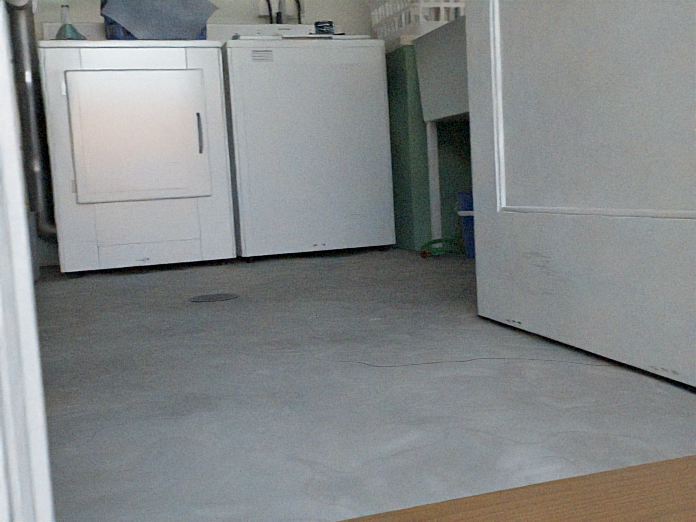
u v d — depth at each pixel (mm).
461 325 1702
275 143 3342
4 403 515
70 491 880
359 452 946
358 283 2498
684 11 1076
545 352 1407
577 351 1401
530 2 1456
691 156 1084
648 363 1190
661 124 1137
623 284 1232
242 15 4055
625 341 1240
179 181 3203
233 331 1792
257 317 1964
